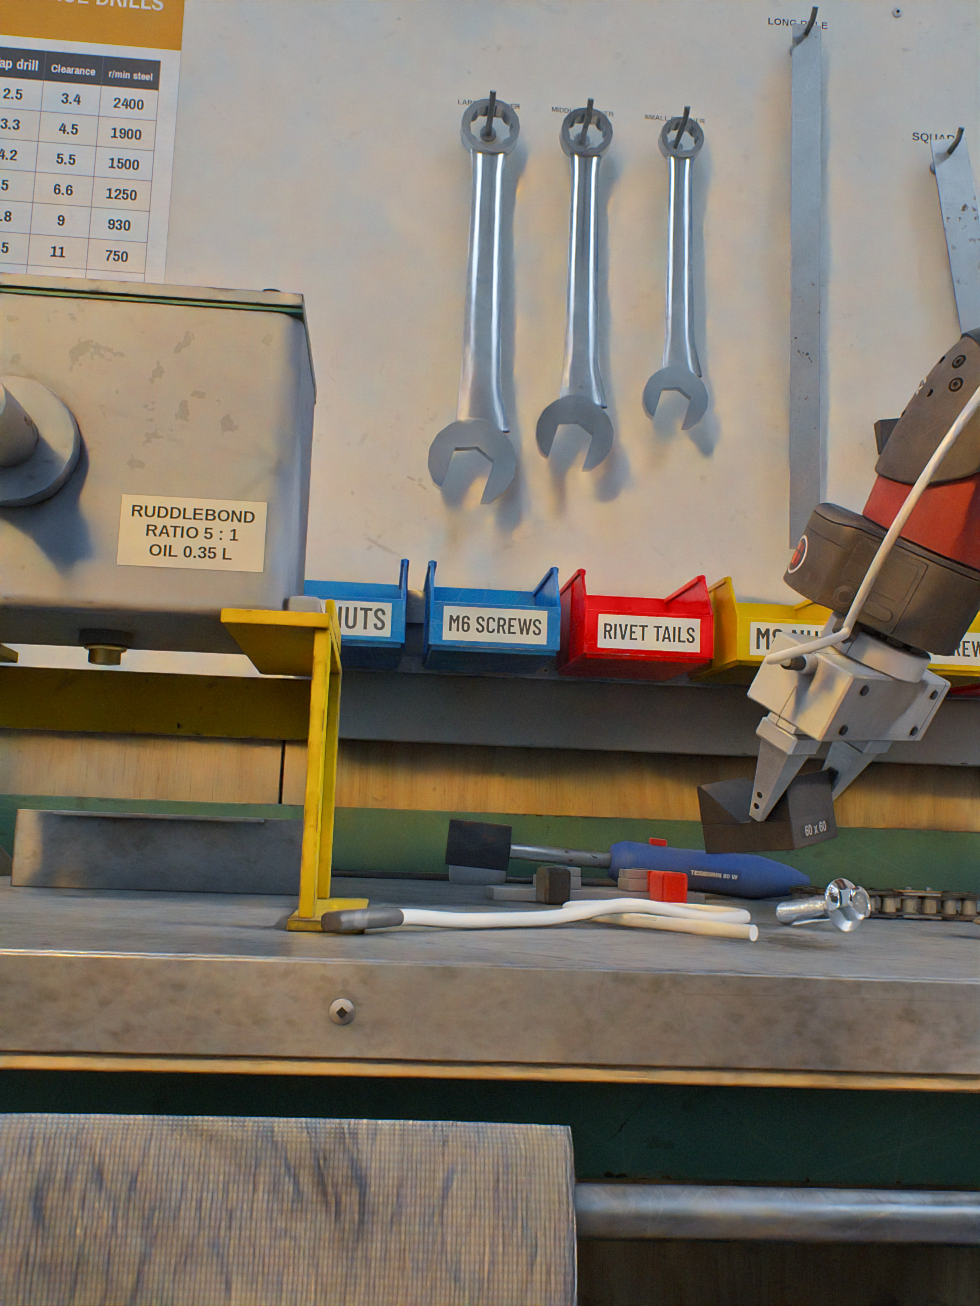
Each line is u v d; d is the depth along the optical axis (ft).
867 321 4.010
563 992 1.316
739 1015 1.327
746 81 4.092
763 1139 1.463
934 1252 3.690
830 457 3.938
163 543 1.749
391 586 3.731
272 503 1.773
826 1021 1.334
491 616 3.223
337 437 3.821
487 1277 1.071
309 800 1.646
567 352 3.776
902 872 3.727
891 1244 1.144
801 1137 1.466
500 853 3.097
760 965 1.402
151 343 1.788
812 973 1.344
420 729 3.719
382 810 3.632
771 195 4.044
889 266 4.042
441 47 4.024
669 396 3.923
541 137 4.009
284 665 2.074
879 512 2.334
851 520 2.299
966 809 3.880
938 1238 1.139
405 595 3.223
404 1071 1.299
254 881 2.496
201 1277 1.053
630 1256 3.621
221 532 1.758
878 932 2.053
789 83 4.103
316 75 3.977
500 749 3.792
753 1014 1.329
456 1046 1.300
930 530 2.262
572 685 3.773
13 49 3.908
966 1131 1.482
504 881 3.390
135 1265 1.053
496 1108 1.444
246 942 1.443
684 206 3.894
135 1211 1.067
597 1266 3.610
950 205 3.988
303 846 1.638
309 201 3.918
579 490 3.859
